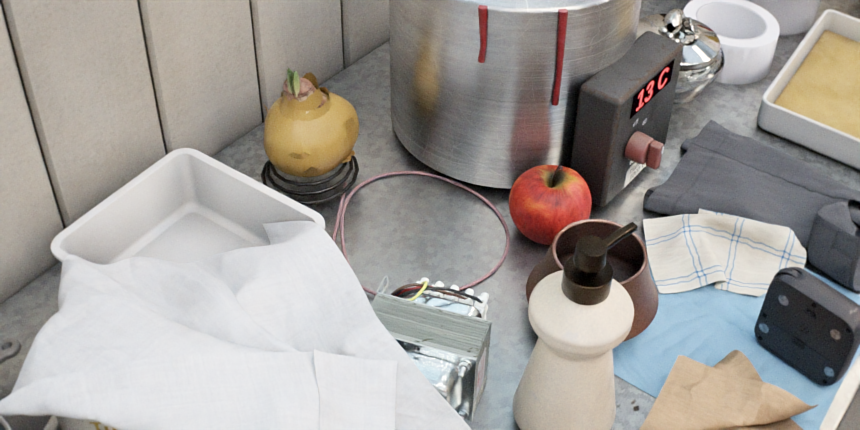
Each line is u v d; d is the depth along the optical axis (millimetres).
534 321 627
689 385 698
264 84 959
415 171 918
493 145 859
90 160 812
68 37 737
